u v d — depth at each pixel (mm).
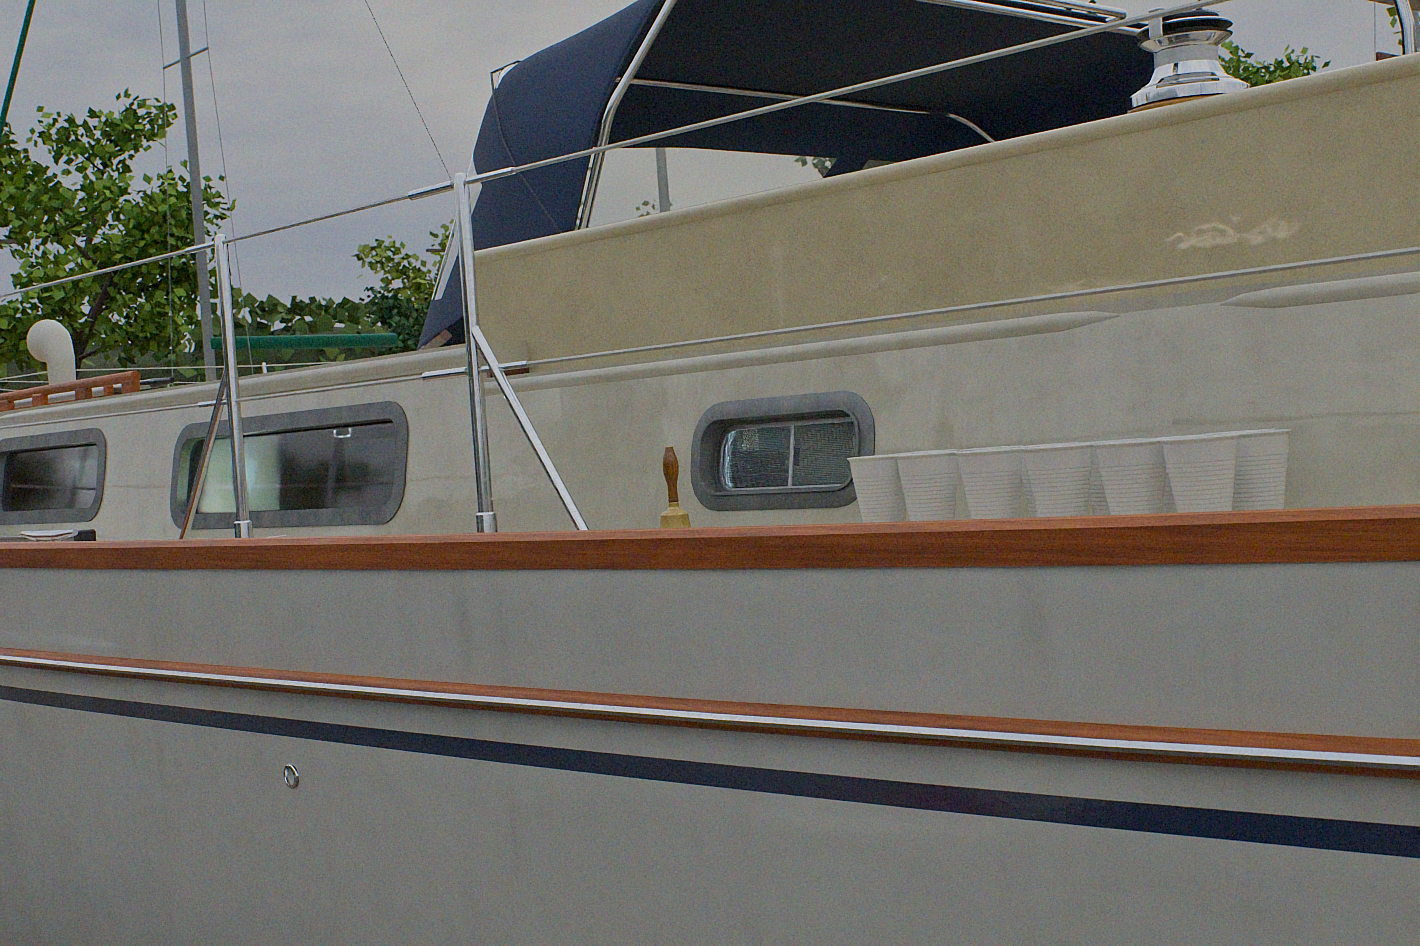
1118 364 2737
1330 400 2511
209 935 3548
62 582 3842
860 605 2280
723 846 2475
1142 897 2037
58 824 3971
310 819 3204
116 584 3662
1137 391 2707
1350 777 1866
